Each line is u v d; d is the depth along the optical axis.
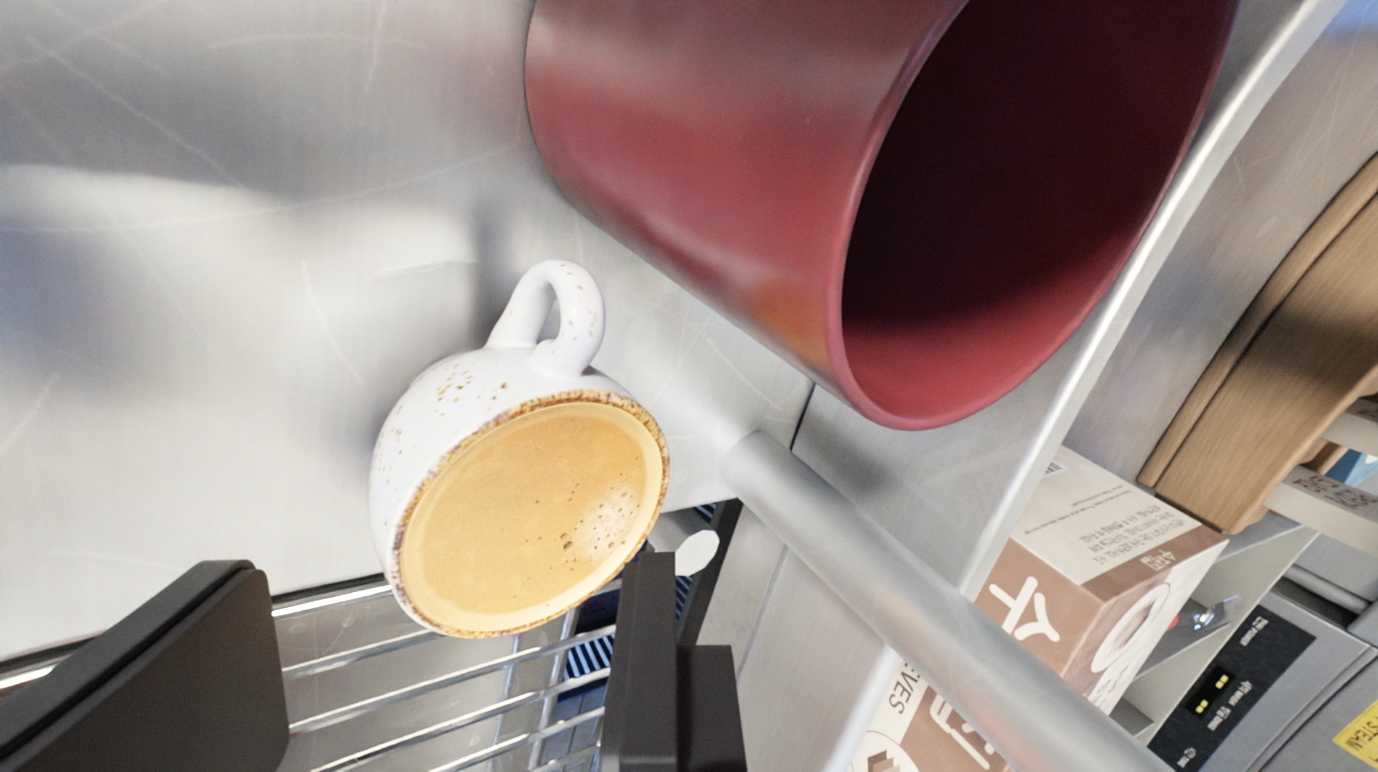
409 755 0.434
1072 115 0.142
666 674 0.076
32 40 0.120
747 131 0.103
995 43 0.148
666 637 0.082
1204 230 0.391
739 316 0.126
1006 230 0.155
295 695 0.365
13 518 0.149
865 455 0.252
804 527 0.233
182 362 0.150
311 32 0.135
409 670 0.400
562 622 0.398
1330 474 0.595
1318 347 0.460
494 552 0.161
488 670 0.326
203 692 0.090
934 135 0.168
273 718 0.105
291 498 0.177
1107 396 0.433
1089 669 0.330
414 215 0.160
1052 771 0.176
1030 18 0.139
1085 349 0.194
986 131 0.158
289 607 0.253
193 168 0.135
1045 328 0.143
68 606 0.163
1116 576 0.308
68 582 0.160
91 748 0.076
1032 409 0.206
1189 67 0.123
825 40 0.094
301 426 0.170
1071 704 0.181
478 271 0.175
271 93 0.136
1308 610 1.807
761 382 0.253
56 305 0.135
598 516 0.174
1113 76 0.133
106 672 0.079
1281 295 0.471
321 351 0.164
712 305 0.137
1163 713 0.757
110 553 0.161
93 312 0.138
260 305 0.152
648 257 0.150
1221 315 0.467
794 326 0.108
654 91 0.120
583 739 1.915
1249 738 1.908
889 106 0.086
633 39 0.125
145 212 0.135
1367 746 1.773
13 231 0.128
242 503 0.171
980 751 0.346
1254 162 0.380
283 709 0.107
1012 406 0.210
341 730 0.394
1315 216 0.458
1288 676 1.839
